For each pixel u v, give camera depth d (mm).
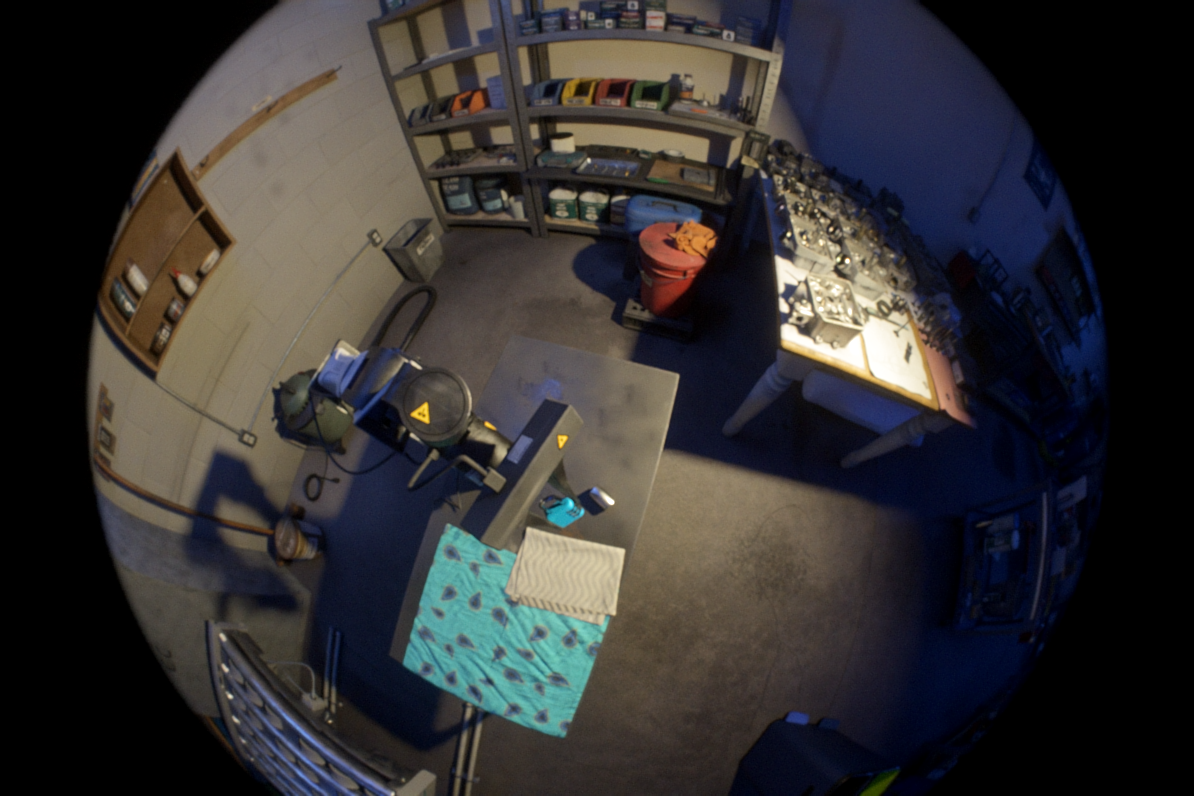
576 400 733
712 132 1271
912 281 721
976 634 445
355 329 1606
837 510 1181
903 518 1110
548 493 645
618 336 1606
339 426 1283
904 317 724
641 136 1430
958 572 881
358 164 1117
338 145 920
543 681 468
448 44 911
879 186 1057
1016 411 1068
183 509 431
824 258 712
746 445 1345
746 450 1335
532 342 805
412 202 1672
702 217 1522
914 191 929
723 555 1148
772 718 774
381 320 1748
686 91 999
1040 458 984
